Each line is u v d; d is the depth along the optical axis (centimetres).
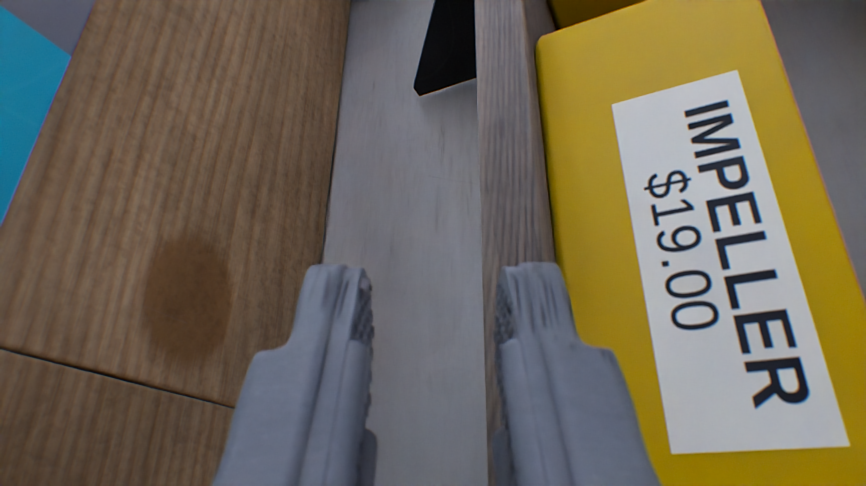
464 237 42.8
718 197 15.9
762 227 15.1
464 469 35.3
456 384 38.0
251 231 40.4
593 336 16.0
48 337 26.3
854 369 13.0
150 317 31.5
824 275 14.1
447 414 37.4
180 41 37.5
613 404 7.6
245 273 39.0
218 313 36.1
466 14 42.4
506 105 19.3
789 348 13.7
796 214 14.9
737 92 16.9
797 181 15.2
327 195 50.3
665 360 14.9
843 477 12.4
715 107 17.0
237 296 37.9
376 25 59.0
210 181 37.6
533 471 6.9
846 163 33.0
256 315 39.2
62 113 29.0
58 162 28.3
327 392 7.8
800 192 15.1
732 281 14.9
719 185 16.0
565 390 7.7
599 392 7.7
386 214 47.2
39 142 27.6
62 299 27.2
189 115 37.0
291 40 49.7
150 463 29.8
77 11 30.7
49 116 28.3
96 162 30.2
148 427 30.1
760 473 13.1
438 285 42.0
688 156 16.8
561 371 8.0
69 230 28.1
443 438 36.8
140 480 29.1
